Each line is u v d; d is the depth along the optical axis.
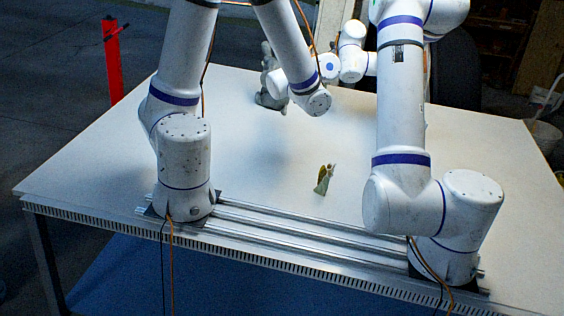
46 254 1.578
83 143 1.661
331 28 2.289
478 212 1.105
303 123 1.981
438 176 1.736
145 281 1.956
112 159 1.596
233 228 1.334
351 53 1.845
